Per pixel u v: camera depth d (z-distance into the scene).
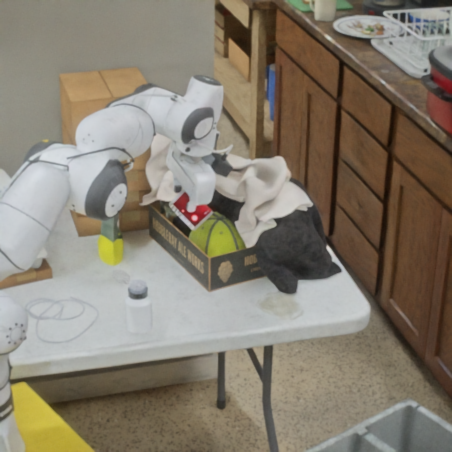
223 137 5.284
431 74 2.936
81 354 2.291
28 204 1.887
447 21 3.608
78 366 2.299
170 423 3.248
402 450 3.085
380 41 3.686
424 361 3.315
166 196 2.656
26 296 2.500
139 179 2.728
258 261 2.528
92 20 2.819
